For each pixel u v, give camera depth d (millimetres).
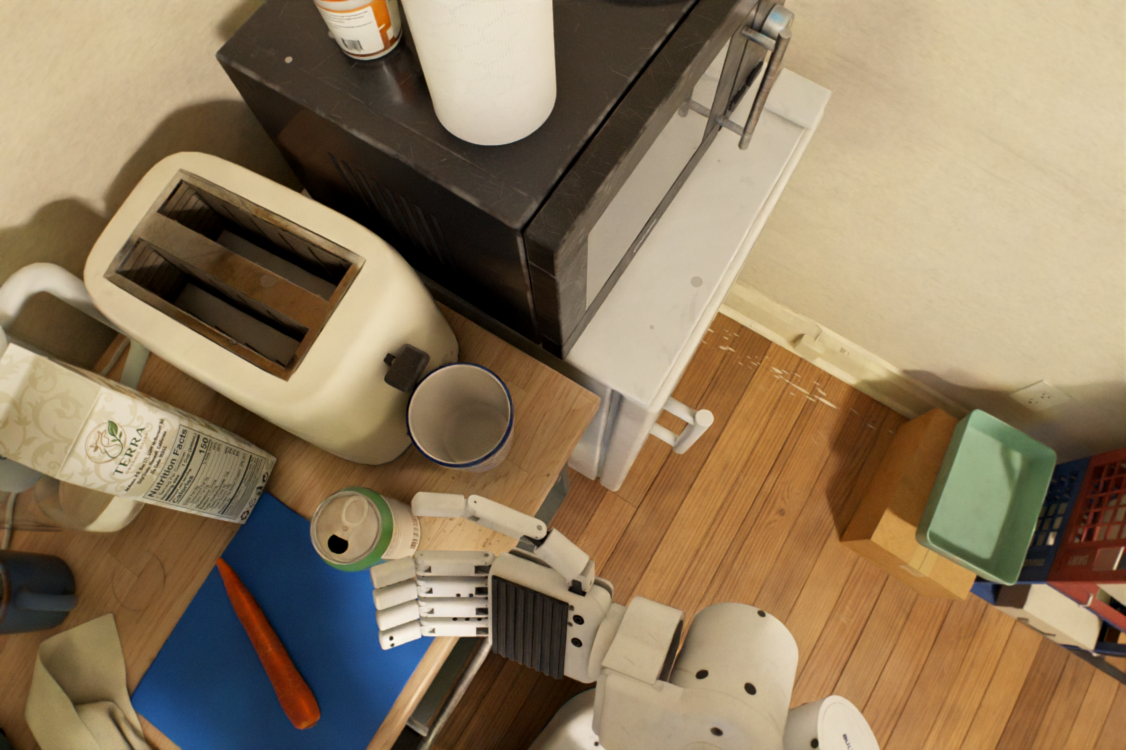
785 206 1189
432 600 462
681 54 490
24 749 540
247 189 476
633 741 380
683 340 706
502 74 400
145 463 452
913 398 1484
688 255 732
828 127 967
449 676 1276
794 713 407
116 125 568
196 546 594
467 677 665
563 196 457
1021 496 1238
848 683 1399
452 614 465
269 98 505
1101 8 586
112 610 577
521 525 400
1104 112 684
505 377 637
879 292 1253
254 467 572
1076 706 1377
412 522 555
